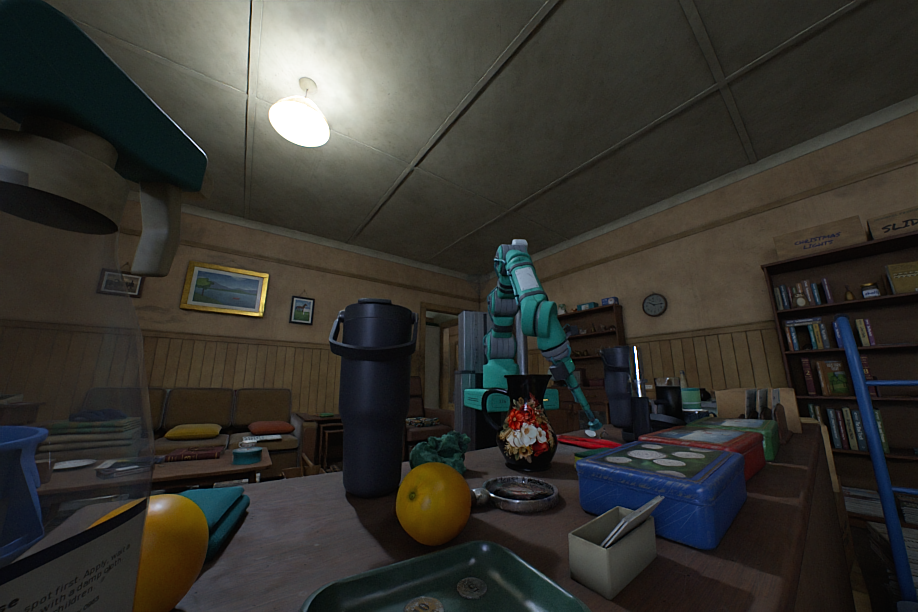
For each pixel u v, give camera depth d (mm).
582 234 3679
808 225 2091
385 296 4253
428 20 1429
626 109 1919
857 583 770
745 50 1507
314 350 3556
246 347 3137
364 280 4103
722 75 1644
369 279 4139
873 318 1778
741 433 427
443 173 2614
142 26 1395
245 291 3210
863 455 1744
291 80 1726
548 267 4155
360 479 334
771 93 1741
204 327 2948
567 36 1492
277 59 1598
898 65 1522
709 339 2533
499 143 2260
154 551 139
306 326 3557
